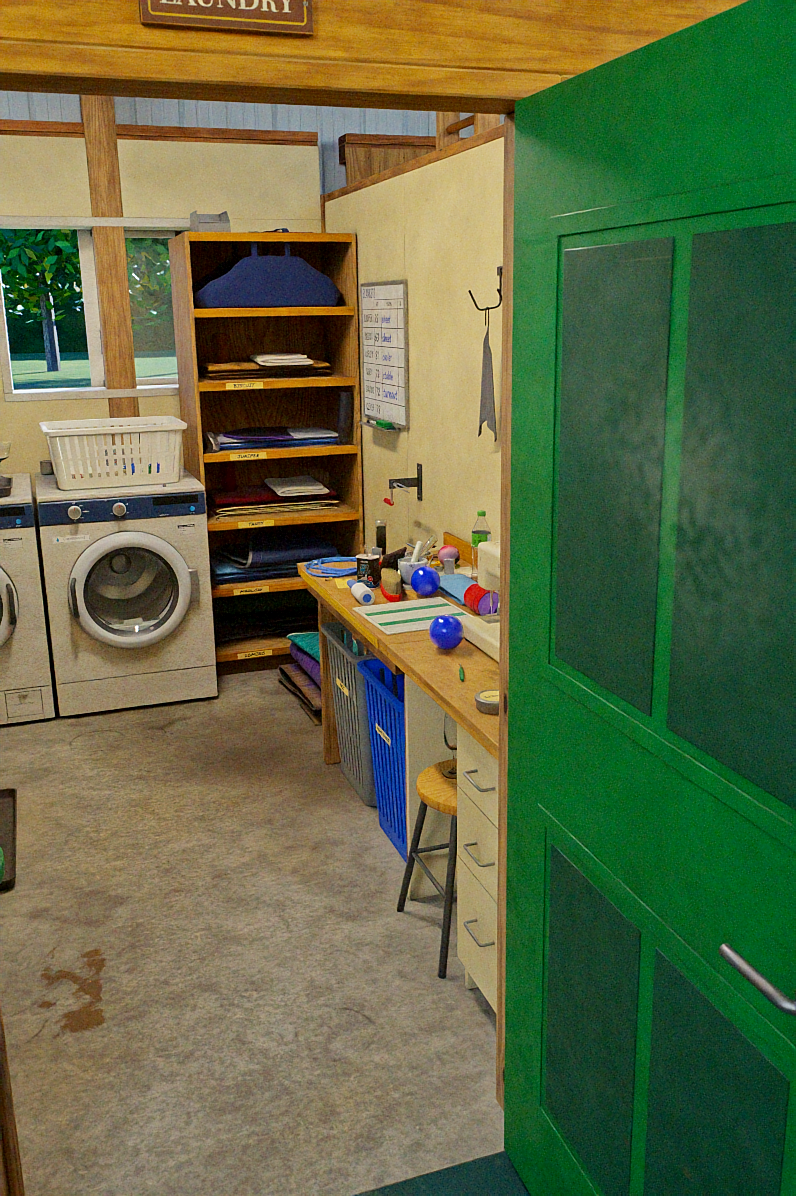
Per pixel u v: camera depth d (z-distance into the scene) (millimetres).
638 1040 1607
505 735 2095
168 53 1513
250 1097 2374
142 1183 2147
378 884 3239
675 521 1373
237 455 4845
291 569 5204
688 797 1409
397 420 4481
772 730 1224
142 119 5049
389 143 5280
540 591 1773
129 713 4654
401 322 4312
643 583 1458
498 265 3420
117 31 1485
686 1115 1492
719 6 1770
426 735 3035
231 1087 2406
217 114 5153
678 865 1449
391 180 4296
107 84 1540
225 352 5010
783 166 1118
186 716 4608
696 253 1271
